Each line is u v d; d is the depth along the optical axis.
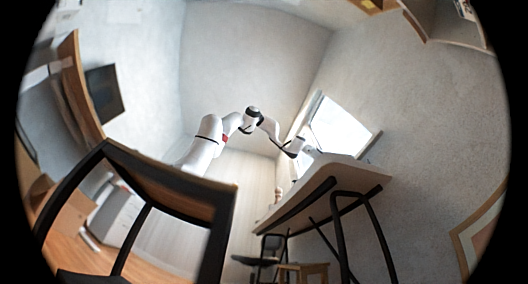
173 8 0.862
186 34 1.319
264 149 2.657
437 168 0.171
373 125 0.555
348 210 0.482
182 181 0.185
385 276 0.168
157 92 1.388
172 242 0.983
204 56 1.566
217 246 0.123
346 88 0.868
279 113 2.110
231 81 1.819
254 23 1.258
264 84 1.820
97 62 0.373
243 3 1.067
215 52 1.531
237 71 1.715
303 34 1.297
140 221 0.283
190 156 0.386
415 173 0.262
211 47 1.480
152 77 1.183
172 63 1.455
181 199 0.275
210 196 0.182
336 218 0.293
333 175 0.344
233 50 1.514
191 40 1.390
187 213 0.374
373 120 0.559
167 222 1.148
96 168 0.584
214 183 0.202
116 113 0.691
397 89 0.395
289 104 1.990
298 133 1.983
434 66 0.164
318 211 0.538
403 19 0.237
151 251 0.769
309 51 1.437
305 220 0.638
